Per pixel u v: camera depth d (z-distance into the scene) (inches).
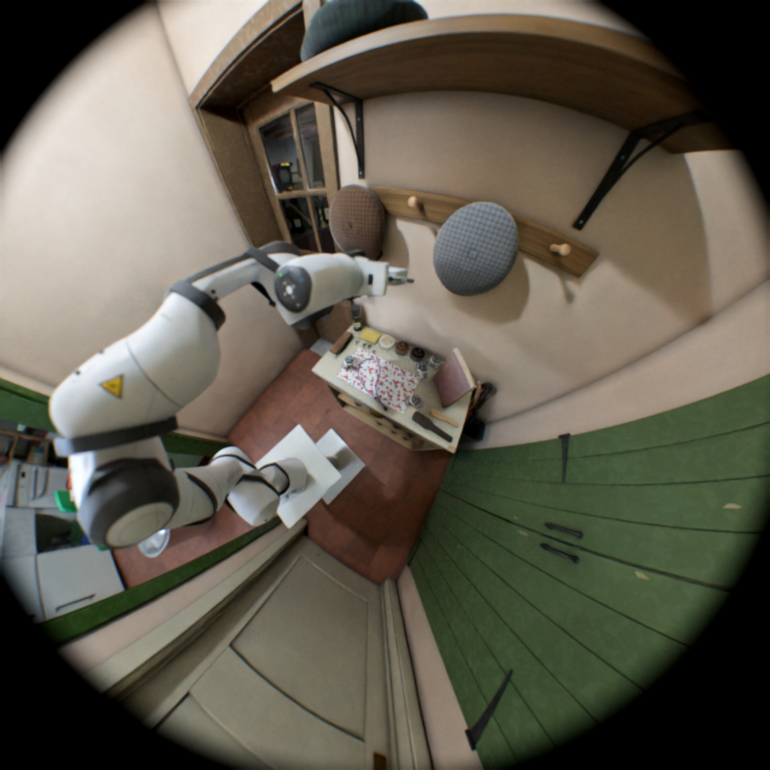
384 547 35.93
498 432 33.79
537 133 5.23
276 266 9.21
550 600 6.31
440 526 31.33
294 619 13.62
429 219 14.35
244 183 23.16
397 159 11.31
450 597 15.35
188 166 14.74
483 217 9.70
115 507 2.33
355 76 4.71
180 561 25.98
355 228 15.73
